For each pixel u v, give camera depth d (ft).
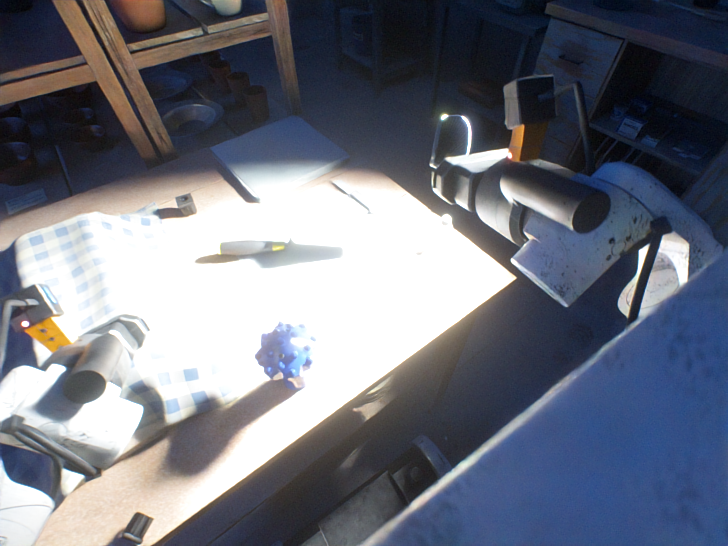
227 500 3.445
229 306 2.539
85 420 1.158
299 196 3.270
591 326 5.381
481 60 9.100
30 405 1.087
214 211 3.158
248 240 2.765
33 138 4.294
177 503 1.810
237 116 4.557
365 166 3.540
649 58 5.839
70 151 4.115
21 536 0.912
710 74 5.810
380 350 2.316
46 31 3.372
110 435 1.188
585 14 5.208
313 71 10.918
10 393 1.063
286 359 1.846
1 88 2.840
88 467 1.122
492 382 4.868
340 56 10.722
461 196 1.493
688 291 0.305
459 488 0.215
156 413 1.989
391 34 11.155
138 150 3.560
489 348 5.178
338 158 3.519
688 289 0.307
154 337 2.123
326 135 3.894
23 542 0.915
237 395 2.139
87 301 2.234
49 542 1.718
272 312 2.504
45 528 1.752
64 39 3.242
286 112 4.604
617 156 6.705
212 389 2.110
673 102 6.351
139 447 1.952
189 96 4.902
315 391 2.156
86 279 2.336
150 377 1.918
